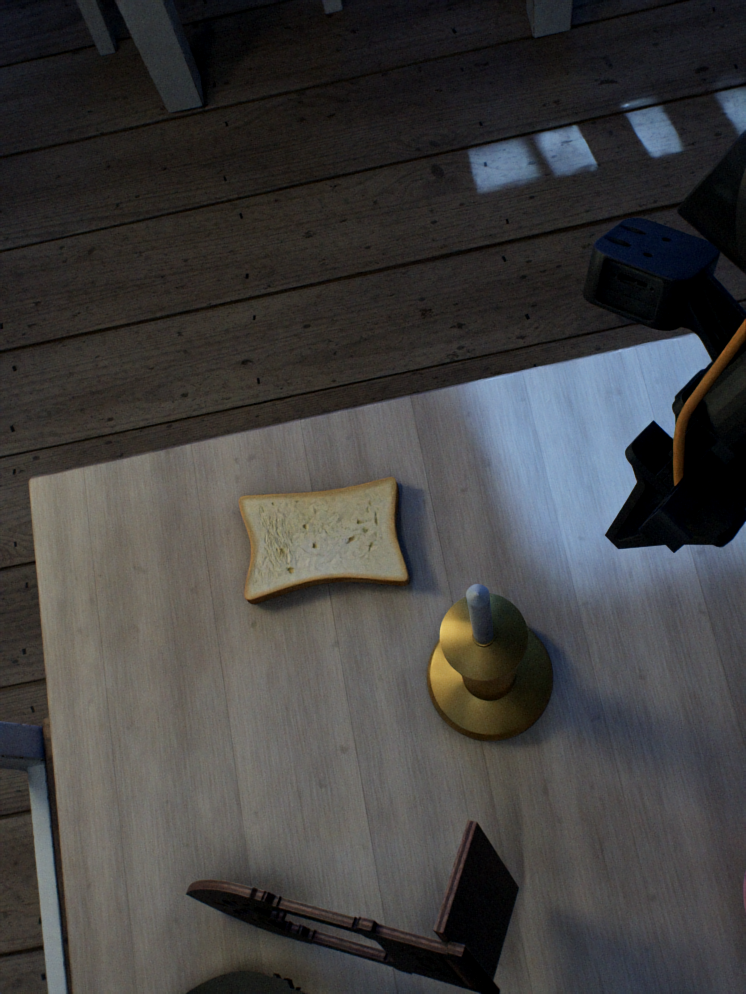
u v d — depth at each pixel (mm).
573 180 1748
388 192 1782
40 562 867
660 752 772
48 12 1963
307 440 869
